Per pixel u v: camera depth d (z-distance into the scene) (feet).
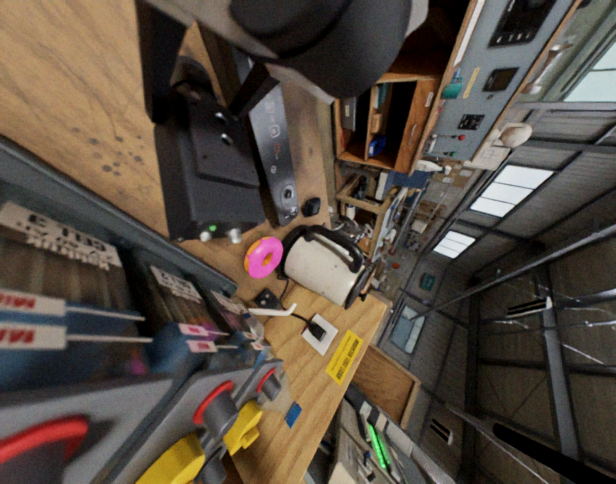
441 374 22.425
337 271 1.250
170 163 0.318
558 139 13.330
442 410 20.907
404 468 3.142
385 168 6.196
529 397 15.806
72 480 0.208
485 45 3.440
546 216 17.139
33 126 0.413
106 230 0.578
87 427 0.195
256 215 0.379
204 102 0.329
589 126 12.177
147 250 0.696
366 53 0.200
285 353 1.664
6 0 0.339
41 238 0.317
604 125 11.791
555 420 12.176
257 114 0.679
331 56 0.177
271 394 0.595
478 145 4.580
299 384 1.501
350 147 6.751
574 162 13.390
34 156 0.413
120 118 0.511
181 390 0.315
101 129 0.492
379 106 4.988
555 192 15.587
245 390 0.539
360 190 9.041
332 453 1.693
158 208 0.678
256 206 0.387
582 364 12.585
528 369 16.713
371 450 2.130
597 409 11.610
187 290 0.640
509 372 18.575
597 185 13.773
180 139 0.292
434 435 19.990
